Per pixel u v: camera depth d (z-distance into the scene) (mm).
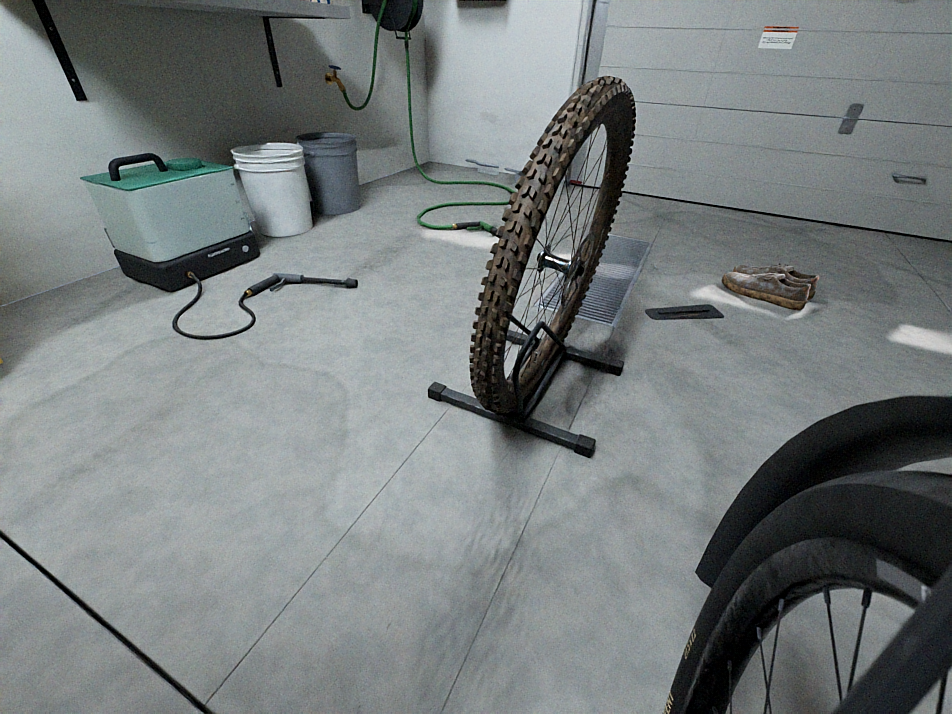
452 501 880
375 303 1539
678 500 900
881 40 2007
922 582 198
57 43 1387
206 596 715
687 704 461
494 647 668
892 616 725
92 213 1596
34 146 1410
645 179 2748
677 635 690
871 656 675
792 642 688
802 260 1998
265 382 1166
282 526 823
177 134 1776
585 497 898
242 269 1729
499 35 2778
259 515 840
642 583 756
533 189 625
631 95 825
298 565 763
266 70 2039
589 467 963
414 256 1891
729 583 426
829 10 2032
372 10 2433
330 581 742
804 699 627
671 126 2543
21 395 1094
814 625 709
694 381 1230
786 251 2085
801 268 1921
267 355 1265
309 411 1080
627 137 970
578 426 1068
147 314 1429
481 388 800
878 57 2038
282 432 1019
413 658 653
